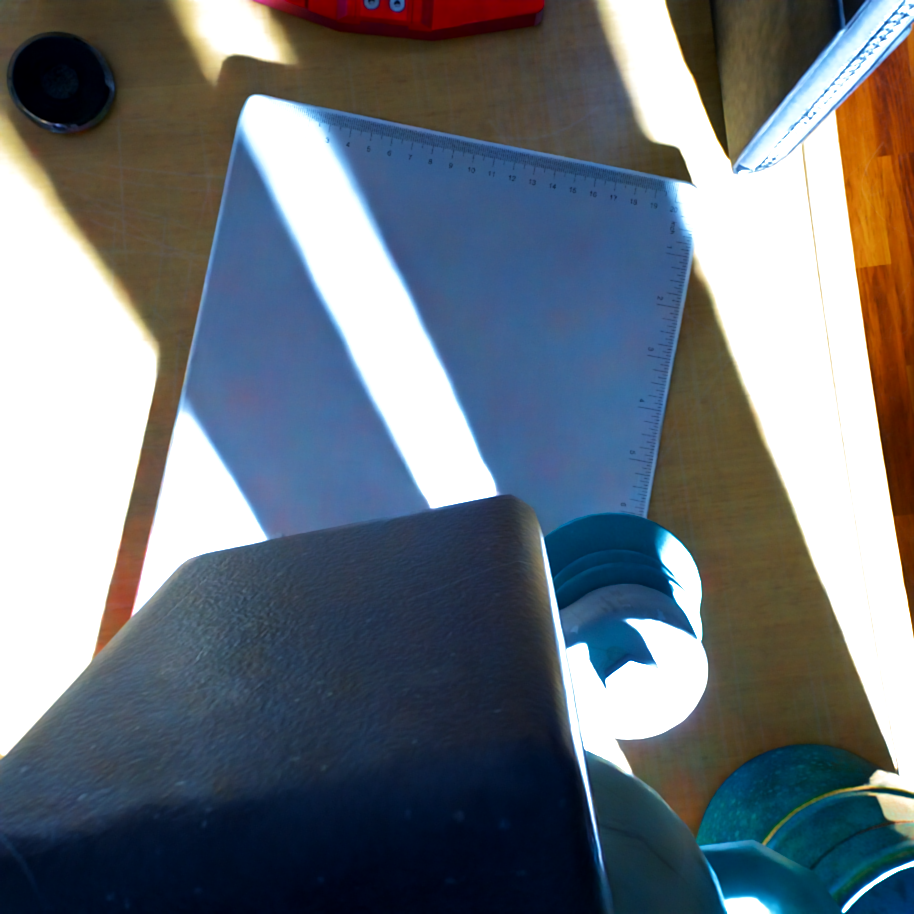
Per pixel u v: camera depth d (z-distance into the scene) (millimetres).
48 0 368
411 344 359
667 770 357
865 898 349
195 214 364
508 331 361
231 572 58
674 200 368
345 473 355
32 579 352
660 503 364
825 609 364
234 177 361
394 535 58
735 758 358
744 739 359
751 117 334
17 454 355
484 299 362
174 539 350
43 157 363
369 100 370
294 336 357
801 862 276
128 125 366
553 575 130
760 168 357
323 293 359
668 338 364
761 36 317
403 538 57
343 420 356
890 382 1192
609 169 367
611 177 367
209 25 370
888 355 1195
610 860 59
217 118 367
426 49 373
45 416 357
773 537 365
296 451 354
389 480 355
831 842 274
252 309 358
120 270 362
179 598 56
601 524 130
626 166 373
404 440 356
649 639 110
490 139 371
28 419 356
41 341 358
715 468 366
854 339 371
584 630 110
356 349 358
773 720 360
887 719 362
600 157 373
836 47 273
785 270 373
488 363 360
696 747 358
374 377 358
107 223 363
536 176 366
